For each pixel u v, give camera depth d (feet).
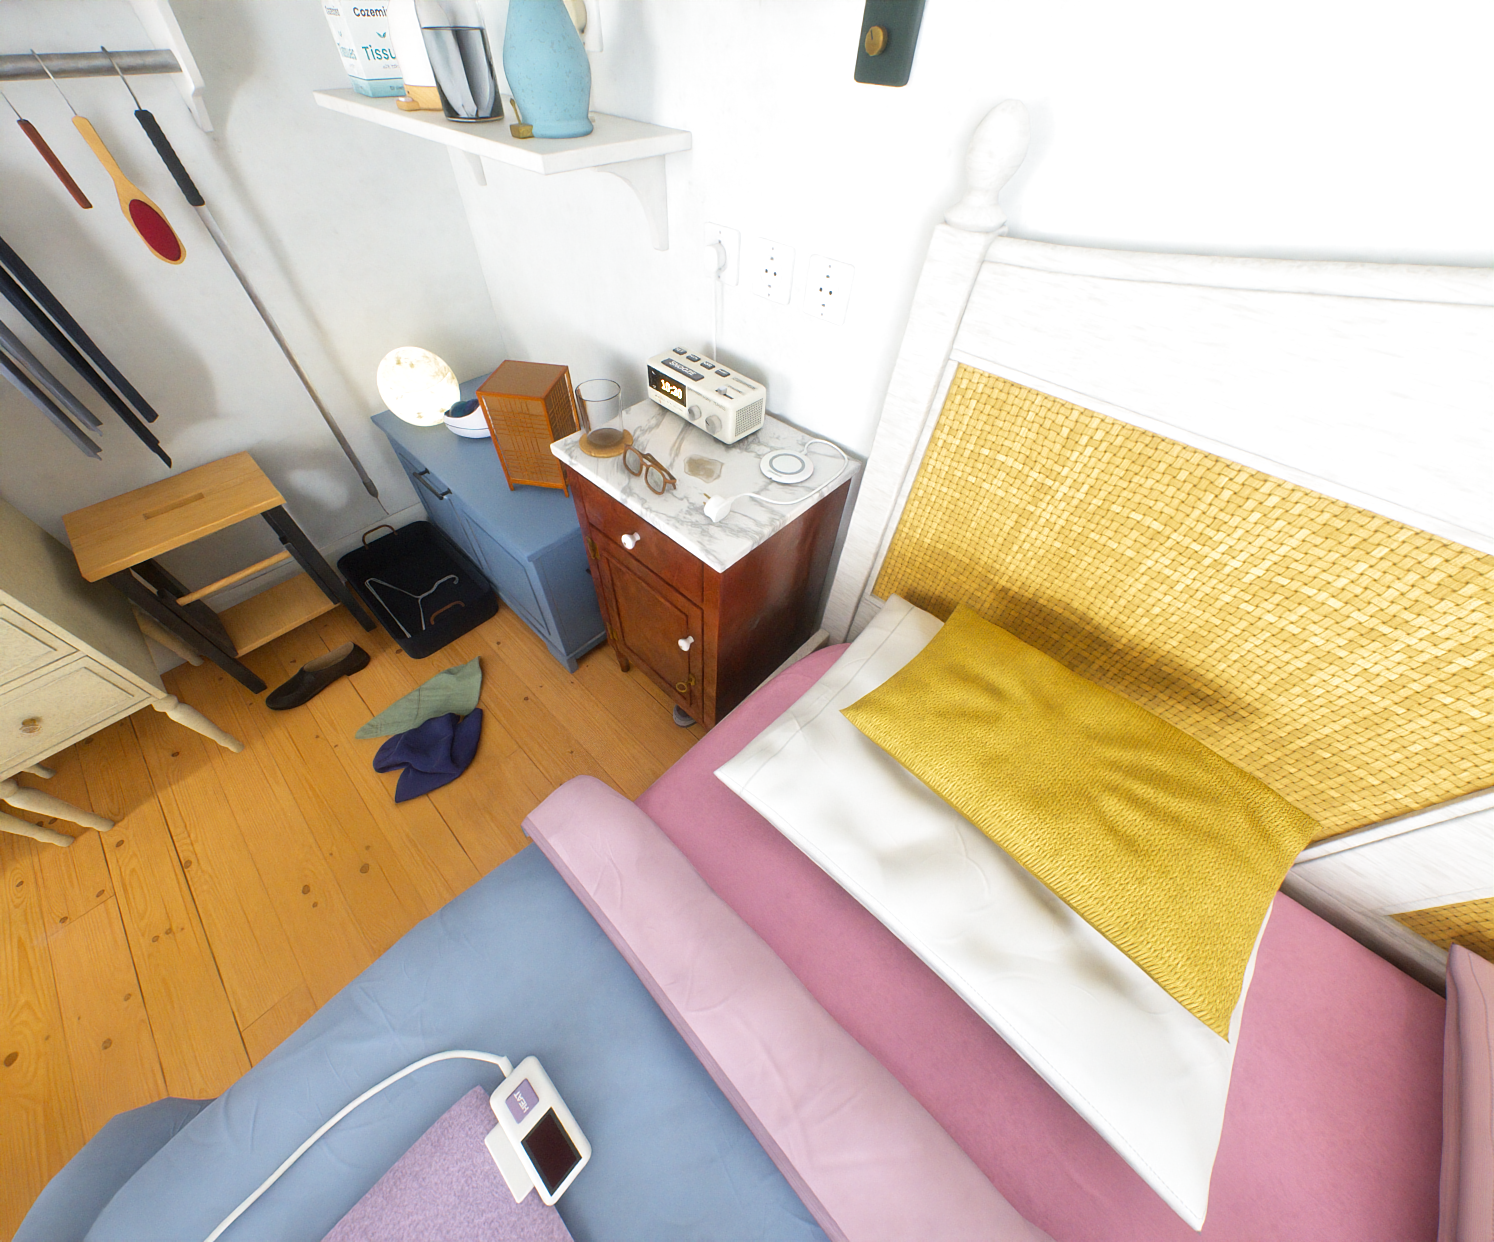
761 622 3.362
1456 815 1.843
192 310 3.771
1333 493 1.617
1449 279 1.280
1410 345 1.355
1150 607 2.211
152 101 3.175
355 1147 1.596
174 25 2.733
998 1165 1.762
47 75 2.658
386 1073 1.702
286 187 3.770
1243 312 1.529
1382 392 1.430
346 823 4.029
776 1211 1.567
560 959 1.937
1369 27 1.290
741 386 2.972
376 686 4.813
